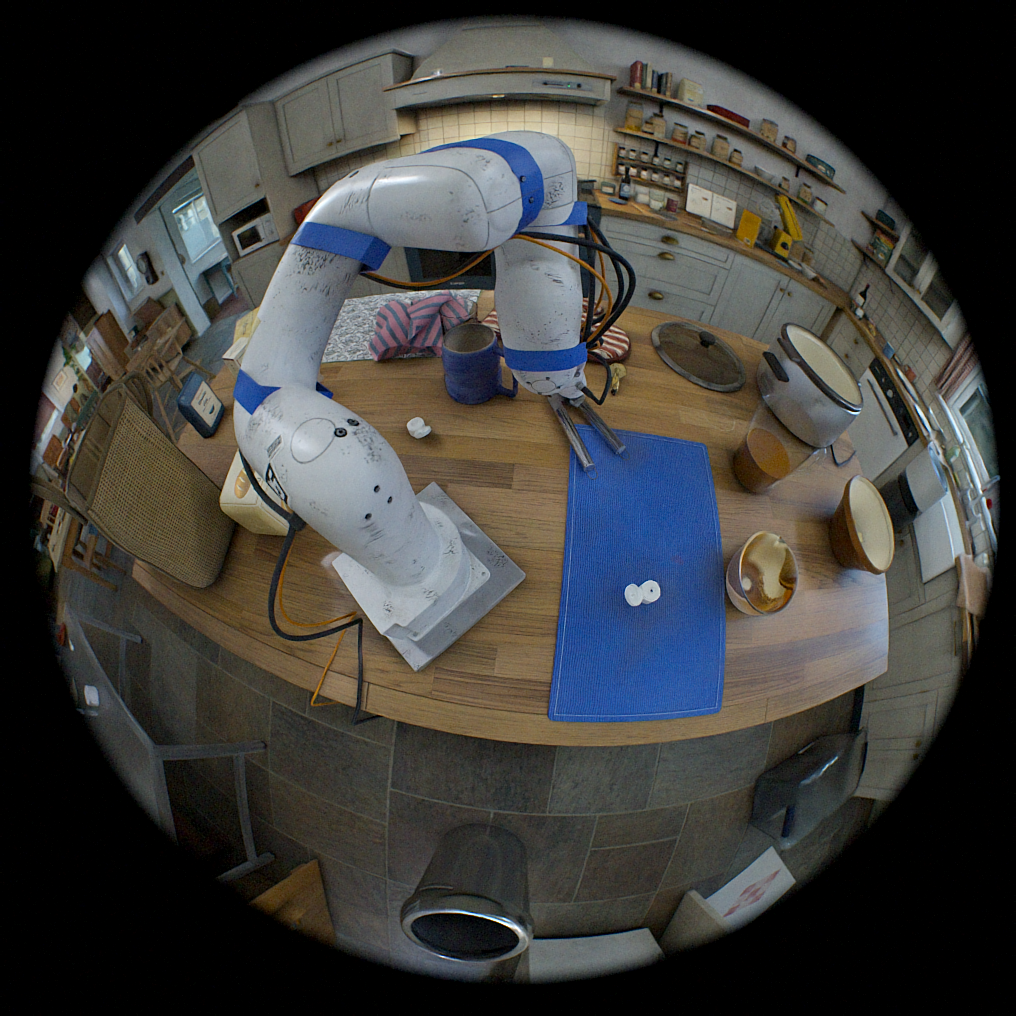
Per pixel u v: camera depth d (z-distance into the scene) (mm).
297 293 184
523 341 296
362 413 571
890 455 958
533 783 974
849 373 461
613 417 561
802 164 570
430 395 585
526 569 447
